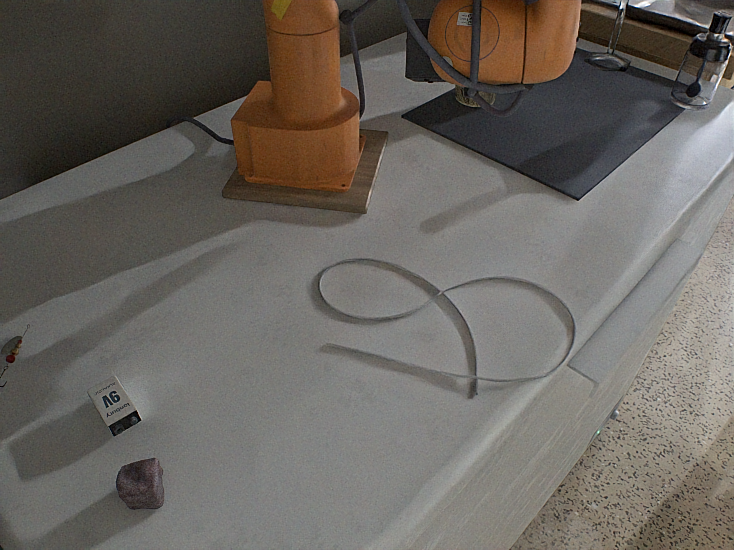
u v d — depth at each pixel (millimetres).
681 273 631
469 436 463
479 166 748
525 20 459
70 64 777
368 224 658
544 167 741
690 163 762
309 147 654
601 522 1278
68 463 440
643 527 1269
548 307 567
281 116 658
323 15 582
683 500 1314
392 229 652
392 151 772
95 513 412
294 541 401
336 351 525
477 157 764
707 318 1733
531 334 542
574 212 679
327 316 556
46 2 716
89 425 465
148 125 913
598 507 1304
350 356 521
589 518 1285
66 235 640
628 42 1080
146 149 772
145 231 646
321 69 619
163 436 459
